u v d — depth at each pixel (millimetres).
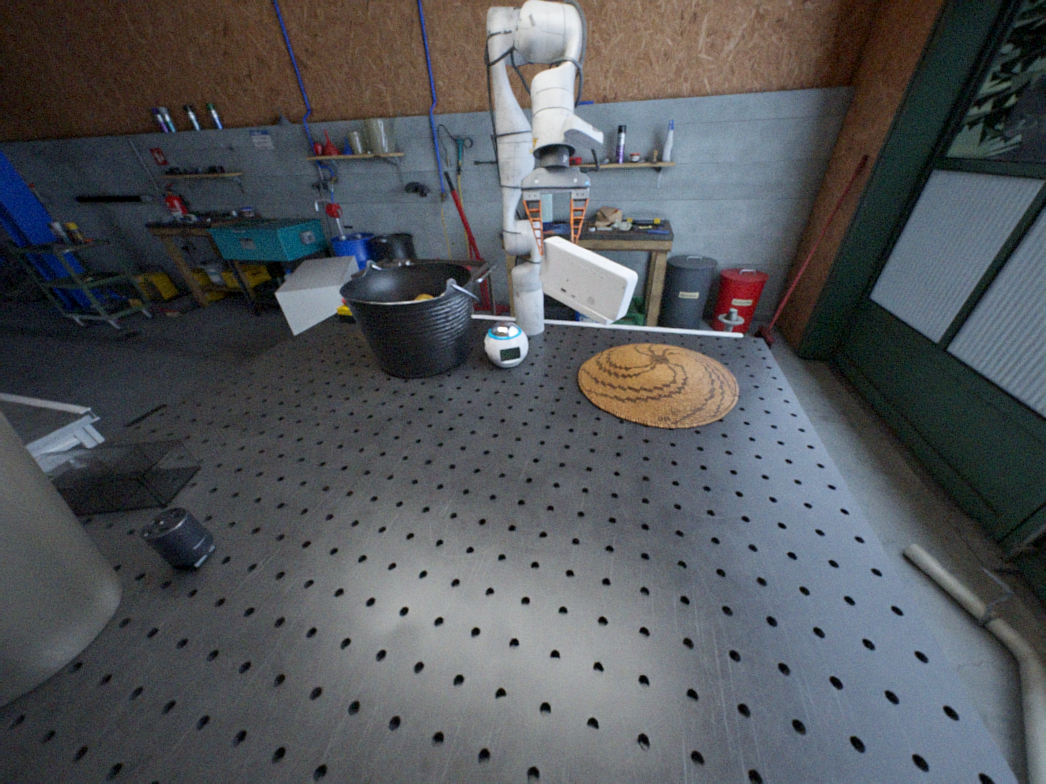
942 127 1853
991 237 1577
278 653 437
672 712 378
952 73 1746
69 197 4312
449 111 3000
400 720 390
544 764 350
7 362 3131
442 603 477
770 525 554
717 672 405
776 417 764
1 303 4499
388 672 417
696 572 499
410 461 697
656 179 2847
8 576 380
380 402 865
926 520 1544
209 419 835
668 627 444
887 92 2016
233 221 3581
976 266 1631
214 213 3835
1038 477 1319
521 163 884
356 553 542
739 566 503
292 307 2114
